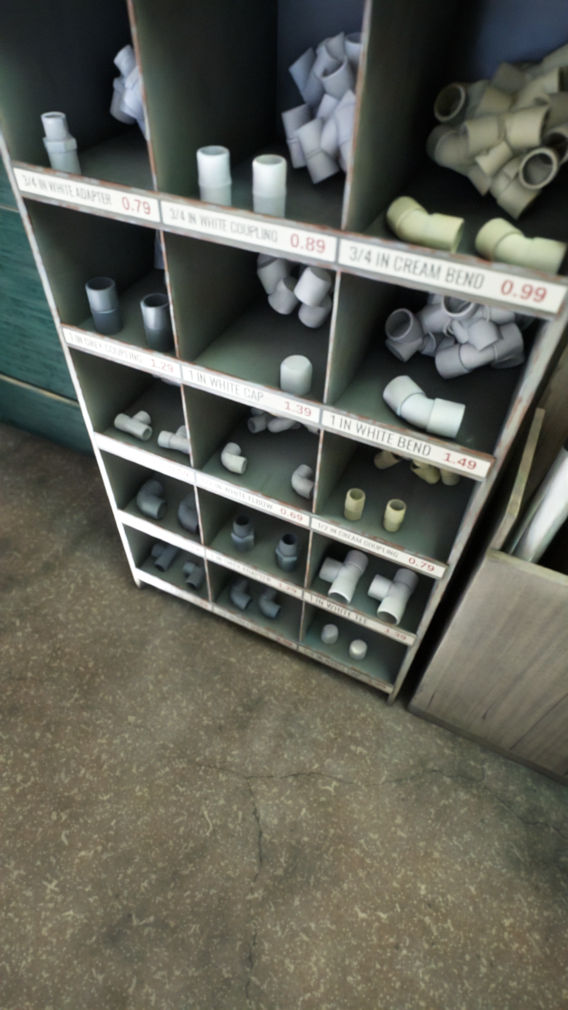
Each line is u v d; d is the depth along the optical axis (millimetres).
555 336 501
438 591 828
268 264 775
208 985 876
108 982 878
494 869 977
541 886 962
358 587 1022
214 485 898
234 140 681
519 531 882
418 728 1133
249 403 733
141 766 1083
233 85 641
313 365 772
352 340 686
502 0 581
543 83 535
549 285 471
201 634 1269
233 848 994
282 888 956
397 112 540
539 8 574
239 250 787
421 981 881
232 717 1146
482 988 878
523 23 585
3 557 1408
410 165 647
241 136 692
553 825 1022
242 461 904
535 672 863
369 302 697
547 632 787
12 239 1173
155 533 1104
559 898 952
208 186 581
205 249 707
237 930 919
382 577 992
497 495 923
